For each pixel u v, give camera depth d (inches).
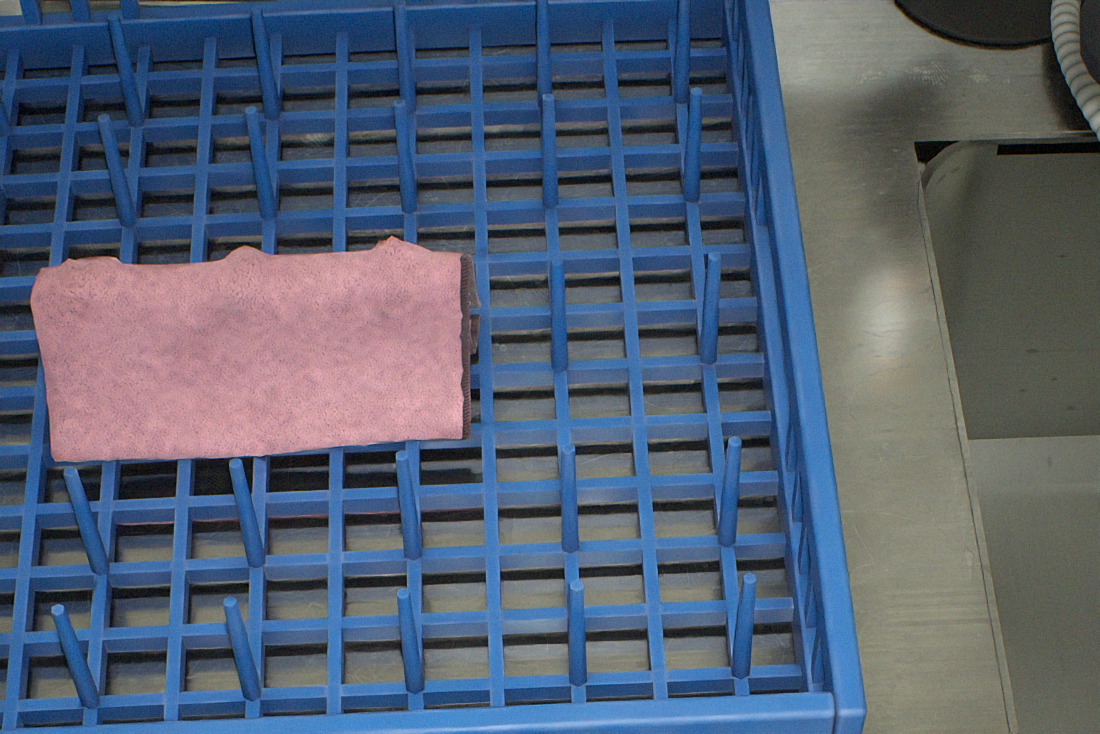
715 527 40.80
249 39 46.53
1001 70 46.84
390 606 39.92
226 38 46.46
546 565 40.07
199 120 45.18
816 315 43.36
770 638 39.60
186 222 43.77
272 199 43.34
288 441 40.66
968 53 47.10
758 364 42.02
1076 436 54.50
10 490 41.22
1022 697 51.90
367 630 39.06
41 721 38.42
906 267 44.00
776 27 47.47
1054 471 54.74
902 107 46.26
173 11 46.05
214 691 38.30
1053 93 46.51
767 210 40.25
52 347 39.49
